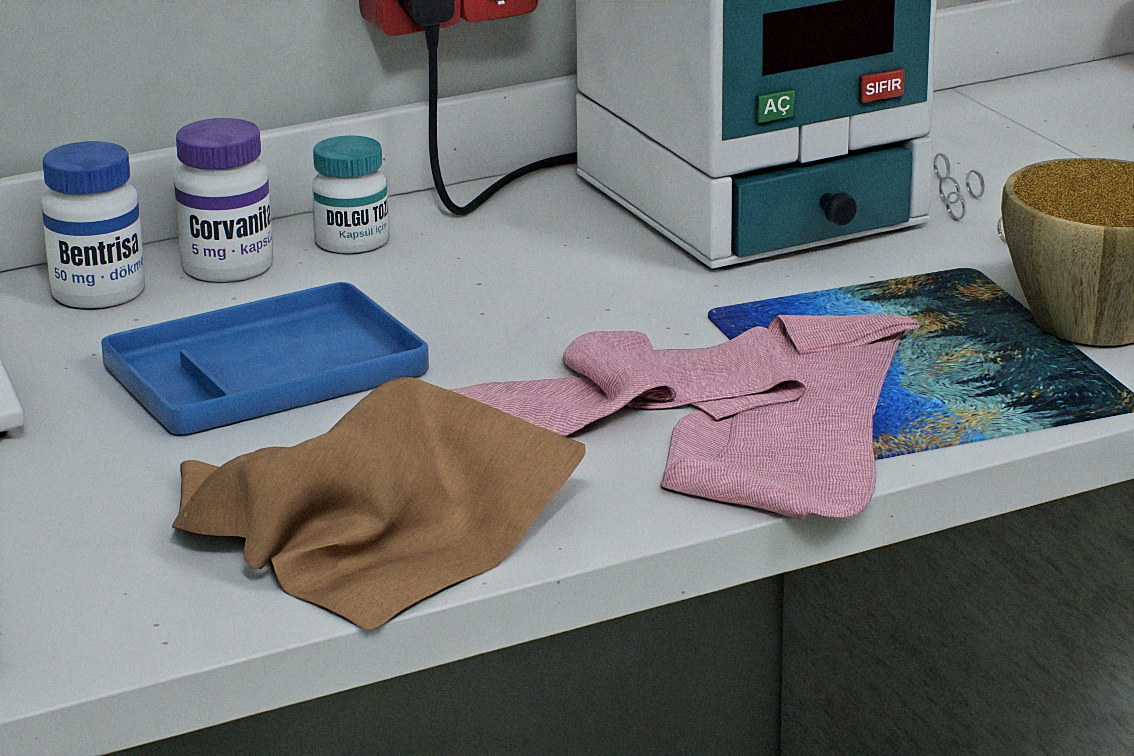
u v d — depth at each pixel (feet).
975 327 6.309
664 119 6.666
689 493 5.589
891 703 7.827
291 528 5.336
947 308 6.407
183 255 6.651
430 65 6.885
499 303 6.496
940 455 5.749
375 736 7.873
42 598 5.270
